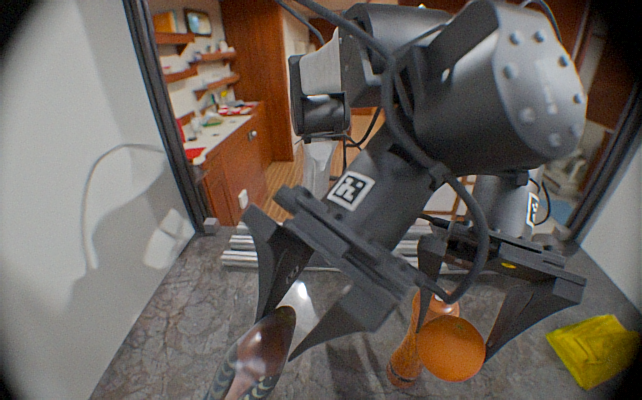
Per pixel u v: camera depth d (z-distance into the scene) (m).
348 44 0.156
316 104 0.376
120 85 0.467
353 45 0.149
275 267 0.147
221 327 0.524
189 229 0.774
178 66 1.914
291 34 3.138
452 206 2.064
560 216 2.214
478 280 0.593
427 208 2.105
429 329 0.217
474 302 0.542
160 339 0.496
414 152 0.118
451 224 0.212
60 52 0.324
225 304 0.574
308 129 0.391
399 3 2.280
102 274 0.446
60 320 0.348
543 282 0.150
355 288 0.102
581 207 0.633
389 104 0.113
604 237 0.572
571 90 0.080
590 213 0.615
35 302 0.307
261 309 0.174
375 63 0.145
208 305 0.572
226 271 0.662
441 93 0.101
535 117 0.075
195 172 1.345
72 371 0.357
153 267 0.604
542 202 2.438
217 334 0.510
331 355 0.468
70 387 0.347
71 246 0.379
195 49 2.125
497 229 0.164
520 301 0.175
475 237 0.167
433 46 0.109
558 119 0.078
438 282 0.599
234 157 1.797
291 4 3.026
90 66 0.387
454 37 0.096
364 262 0.110
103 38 0.404
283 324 0.175
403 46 0.113
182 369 0.445
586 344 0.374
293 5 3.154
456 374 0.187
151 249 0.598
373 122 0.301
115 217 0.482
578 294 0.125
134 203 0.537
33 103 0.295
